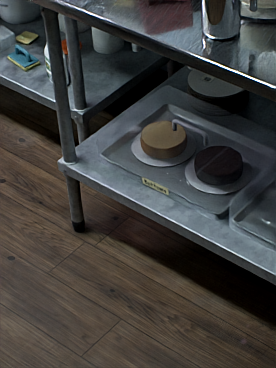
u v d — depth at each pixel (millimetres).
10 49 3463
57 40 2657
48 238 3132
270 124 3036
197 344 2758
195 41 2279
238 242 2640
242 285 2923
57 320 2860
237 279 2943
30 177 3375
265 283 2923
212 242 2649
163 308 2871
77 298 2922
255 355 2715
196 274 2969
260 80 2141
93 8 2424
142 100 3175
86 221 3184
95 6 2431
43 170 3400
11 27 3580
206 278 2954
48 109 3679
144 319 2842
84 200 3264
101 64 3354
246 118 3067
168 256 3036
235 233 2668
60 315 2874
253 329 2788
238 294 2896
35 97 3265
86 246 3093
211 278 2953
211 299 2887
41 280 2989
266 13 2332
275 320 2809
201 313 2847
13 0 3515
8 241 3132
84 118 3155
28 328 2842
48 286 2968
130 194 2820
